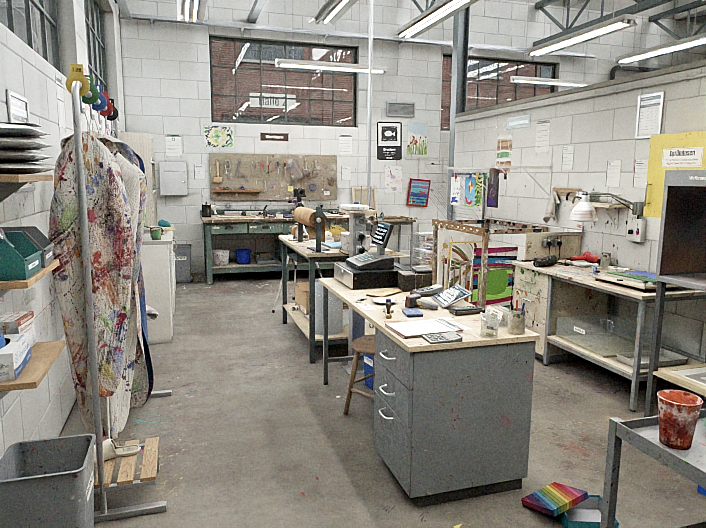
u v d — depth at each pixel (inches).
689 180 118.66
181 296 263.34
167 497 99.71
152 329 188.90
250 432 125.12
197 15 204.96
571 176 193.85
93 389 89.23
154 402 141.06
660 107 156.31
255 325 213.88
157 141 304.00
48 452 84.09
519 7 356.05
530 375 99.71
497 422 99.13
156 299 187.79
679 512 96.60
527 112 216.94
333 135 332.64
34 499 74.28
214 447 118.11
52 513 75.37
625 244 171.35
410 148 348.44
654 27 389.00
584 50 375.08
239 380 156.64
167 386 151.75
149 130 301.95
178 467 109.93
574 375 162.96
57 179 90.44
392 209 351.16
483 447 99.04
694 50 402.25
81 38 171.43
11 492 73.20
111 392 93.60
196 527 91.32
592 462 113.29
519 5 355.83
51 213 87.87
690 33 398.93
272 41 318.28
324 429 126.92
